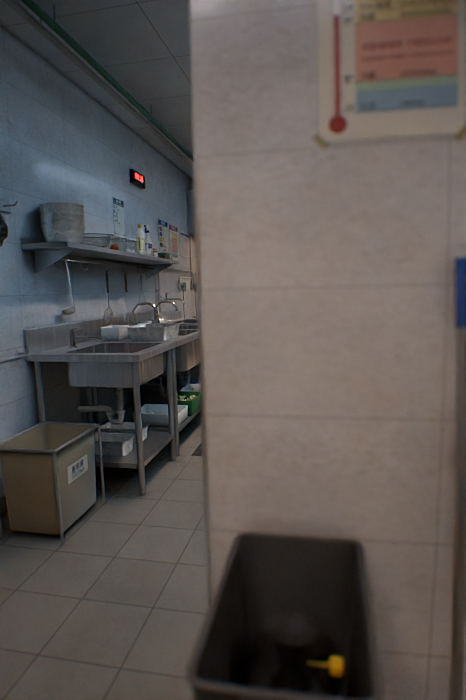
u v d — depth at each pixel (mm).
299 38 968
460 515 927
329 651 971
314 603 1081
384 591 1097
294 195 1014
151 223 4735
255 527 1136
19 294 2665
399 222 981
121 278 4035
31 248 2671
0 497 2494
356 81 957
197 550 2136
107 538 2256
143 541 2224
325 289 1029
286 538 1077
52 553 2127
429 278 985
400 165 966
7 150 2542
